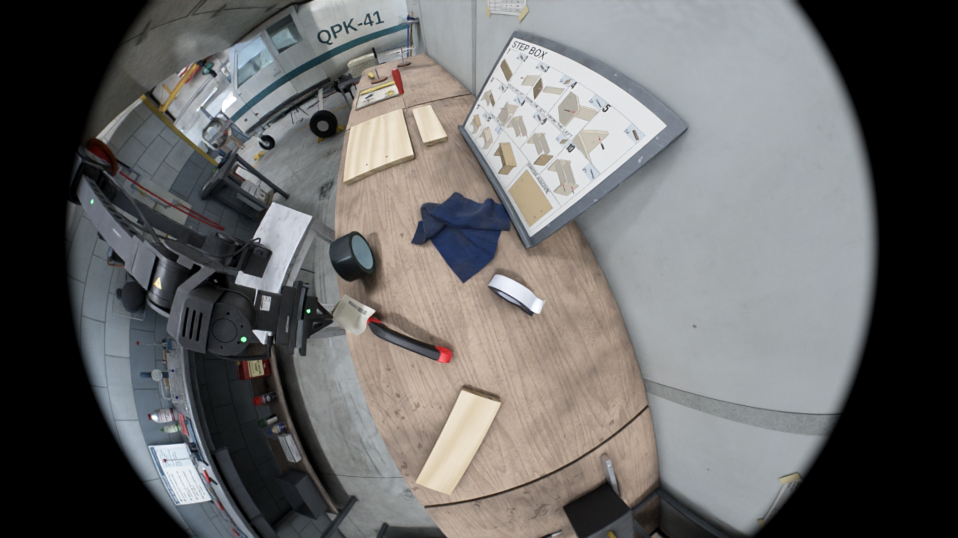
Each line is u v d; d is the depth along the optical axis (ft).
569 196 0.863
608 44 0.416
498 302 1.089
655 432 0.575
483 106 1.308
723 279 0.324
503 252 1.212
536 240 1.105
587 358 0.923
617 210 0.871
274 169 6.060
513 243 1.236
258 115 4.261
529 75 0.865
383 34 4.640
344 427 2.492
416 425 0.775
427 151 1.604
